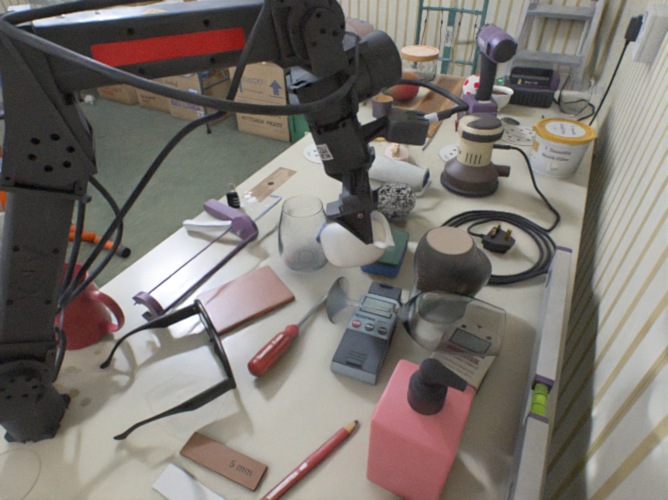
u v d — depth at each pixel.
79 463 0.483
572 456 0.530
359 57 0.448
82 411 0.532
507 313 0.650
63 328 0.574
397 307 0.624
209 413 0.528
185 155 2.800
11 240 0.371
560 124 0.959
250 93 2.840
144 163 2.720
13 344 0.422
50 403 0.497
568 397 0.649
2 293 0.393
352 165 0.491
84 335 0.595
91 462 0.484
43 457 0.489
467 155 0.875
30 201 0.361
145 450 0.494
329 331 0.627
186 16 0.345
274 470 0.475
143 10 0.347
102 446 0.498
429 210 0.866
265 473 0.472
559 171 0.947
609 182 0.907
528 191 0.918
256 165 2.684
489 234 0.764
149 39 0.340
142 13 0.336
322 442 0.499
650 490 0.311
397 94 1.277
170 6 0.360
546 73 1.235
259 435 0.506
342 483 0.464
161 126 3.165
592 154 1.133
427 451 0.370
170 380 0.565
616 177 0.846
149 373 0.574
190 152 2.833
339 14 0.401
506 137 1.121
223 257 0.759
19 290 0.397
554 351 0.532
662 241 0.459
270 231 0.817
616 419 0.424
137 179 2.565
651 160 0.618
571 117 1.222
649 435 0.341
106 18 0.324
